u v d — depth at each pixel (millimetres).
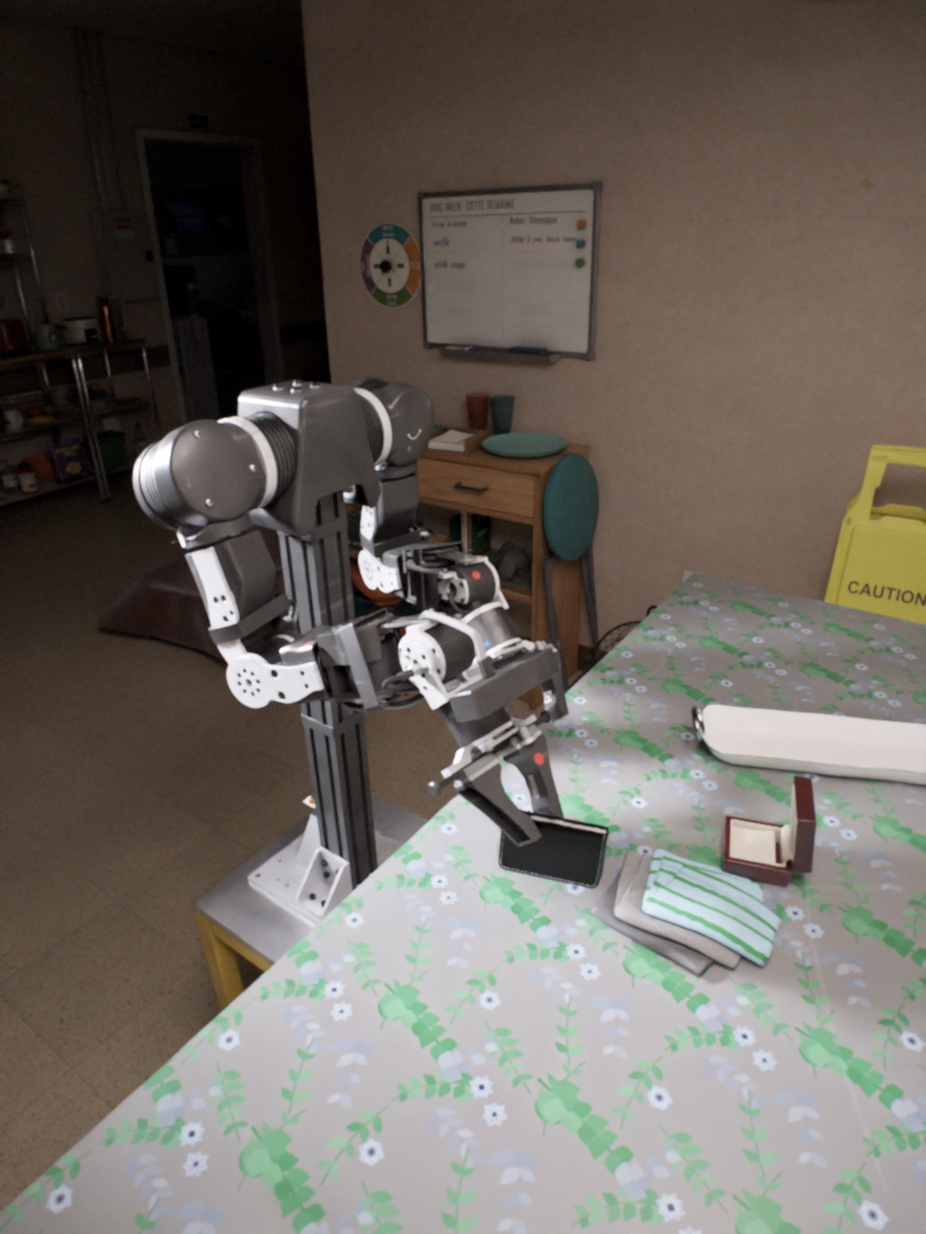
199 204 8522
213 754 2323
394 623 755
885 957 726
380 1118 604
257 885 1213
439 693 721
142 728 2453
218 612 815
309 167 5820
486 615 931
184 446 753
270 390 880
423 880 837
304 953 752
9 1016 1522
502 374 2459
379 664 766
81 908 1783
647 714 1114
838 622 1355
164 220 8228
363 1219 537
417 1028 677
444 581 964
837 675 1195
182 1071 642
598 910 778
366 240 2553
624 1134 588
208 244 8749
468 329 2452
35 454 4588
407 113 2300
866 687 1161
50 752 2344
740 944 723
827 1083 617
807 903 790
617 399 2269
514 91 2092
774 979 710
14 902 1799
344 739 1075
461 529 2696
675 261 2026
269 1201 549
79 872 1888
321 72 2412
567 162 2087
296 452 849
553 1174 563
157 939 1701
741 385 2051
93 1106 1356
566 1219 534
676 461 2236
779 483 2090
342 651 767
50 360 4583
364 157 2443
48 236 4387
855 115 1676
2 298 4267
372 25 2252
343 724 1060
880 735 1025
